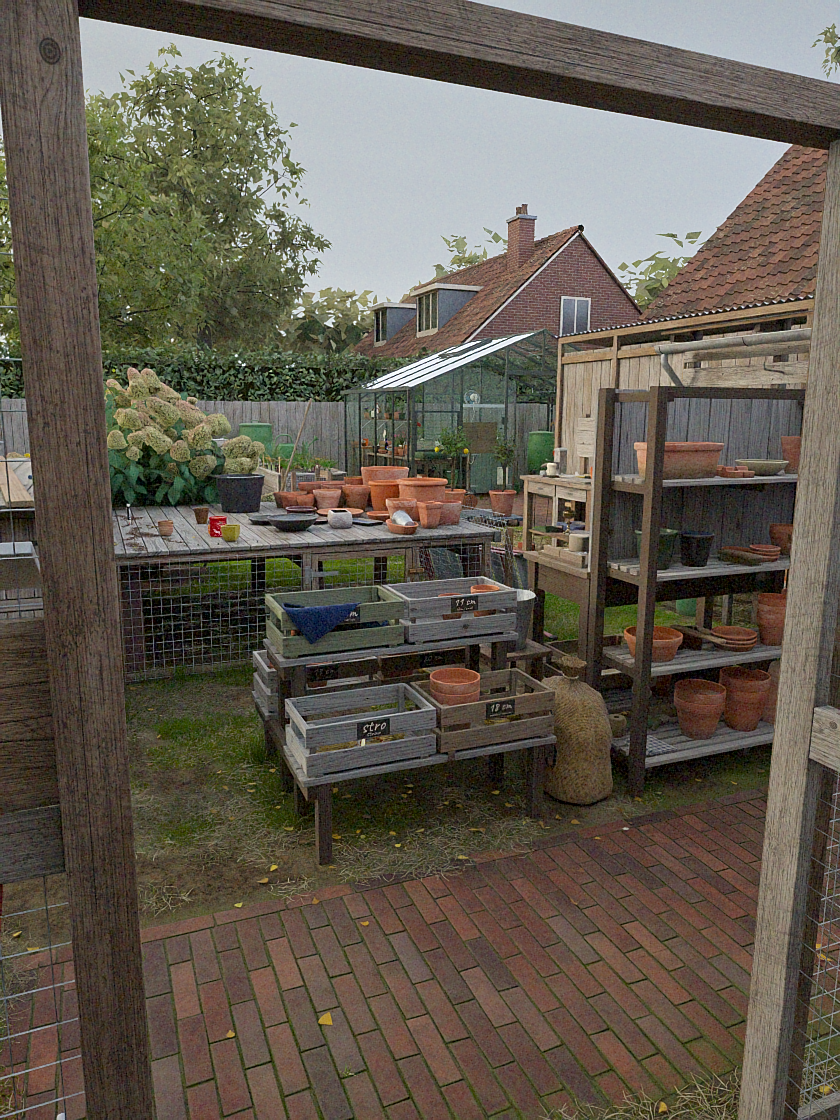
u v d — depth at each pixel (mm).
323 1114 1622
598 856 2569
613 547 3142
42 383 745
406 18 815
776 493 3423
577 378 8245
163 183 24703
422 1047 1793
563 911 2285
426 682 2843
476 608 2897
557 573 3409
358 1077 1711
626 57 918
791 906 1223
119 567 4044
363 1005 1920
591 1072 1728
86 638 800
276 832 2704
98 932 856
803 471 1149
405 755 2562
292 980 2002
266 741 3234
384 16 806
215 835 2671
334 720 2731
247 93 25436
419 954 2103
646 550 2792
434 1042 1807
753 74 988
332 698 2714
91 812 831
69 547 779
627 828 2740
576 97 952
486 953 2106
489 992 1965
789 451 3152
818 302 1107
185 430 5966
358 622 2731
